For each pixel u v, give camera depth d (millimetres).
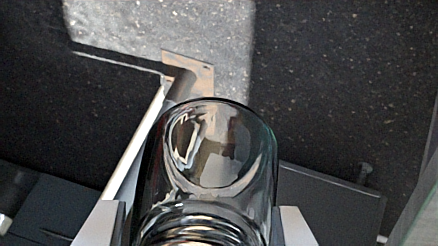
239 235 185
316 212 1769
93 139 2284
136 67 1870
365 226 1765
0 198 2420
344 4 1456
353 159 1928
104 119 2153
